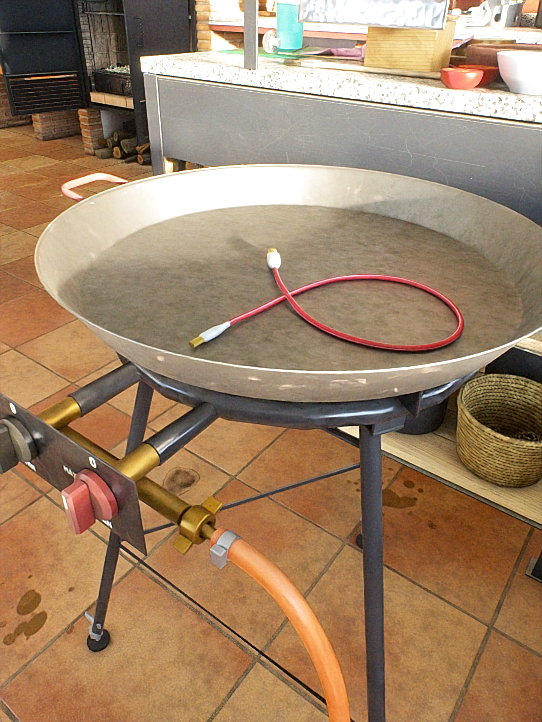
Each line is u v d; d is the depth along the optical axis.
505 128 0.829
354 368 0.426
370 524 0.523
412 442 1.272
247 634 1.046
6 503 1.300
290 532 1.247
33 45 3.447
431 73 0.974
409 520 1.283
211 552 0.345
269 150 1.099
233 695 0.954
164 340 0.454
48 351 1.852
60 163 3.873
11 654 1.005
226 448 1.474
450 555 1.205
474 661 1.014
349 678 0.982
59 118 4.475
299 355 0.439
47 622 1.058
